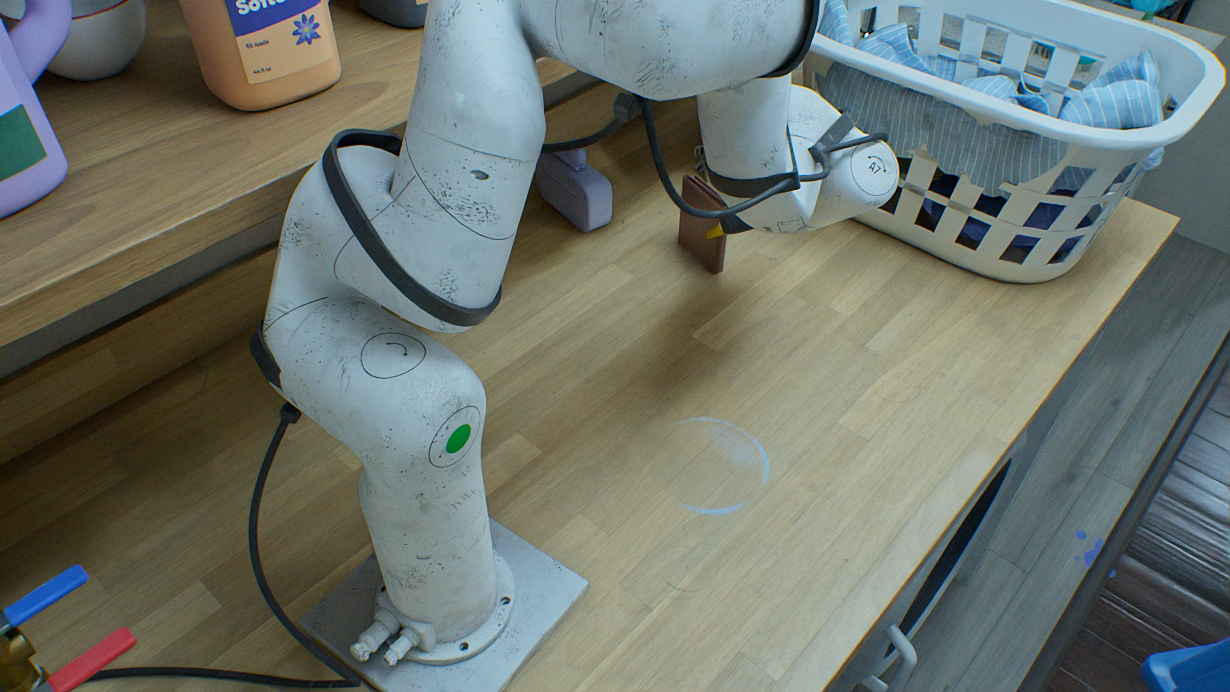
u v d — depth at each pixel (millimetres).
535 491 921
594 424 990
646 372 1051
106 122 666
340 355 599
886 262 1214
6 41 543
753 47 560
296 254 606
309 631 791
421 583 706
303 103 692
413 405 575
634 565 859
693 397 1023
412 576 699
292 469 936
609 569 856
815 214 914
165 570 845
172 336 1014
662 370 1054
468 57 517
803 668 786
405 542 666
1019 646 1889
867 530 894
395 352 595
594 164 1380
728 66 552
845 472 947
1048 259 1137
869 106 1126
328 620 796
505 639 786
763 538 885
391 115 681
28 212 581
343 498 910
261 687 764
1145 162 1056
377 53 757
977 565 1932
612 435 979
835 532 891
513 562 844
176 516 890
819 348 1087
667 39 500
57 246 556
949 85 1035
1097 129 968
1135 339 2604
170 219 578
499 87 522
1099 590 1990
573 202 1232
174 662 778
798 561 866
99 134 654
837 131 839
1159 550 2072
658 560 864
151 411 991
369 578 828
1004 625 1925
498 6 537
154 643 791
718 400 1020
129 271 566
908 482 939
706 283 1173
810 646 801
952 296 1164
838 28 1136
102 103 687
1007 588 1991
